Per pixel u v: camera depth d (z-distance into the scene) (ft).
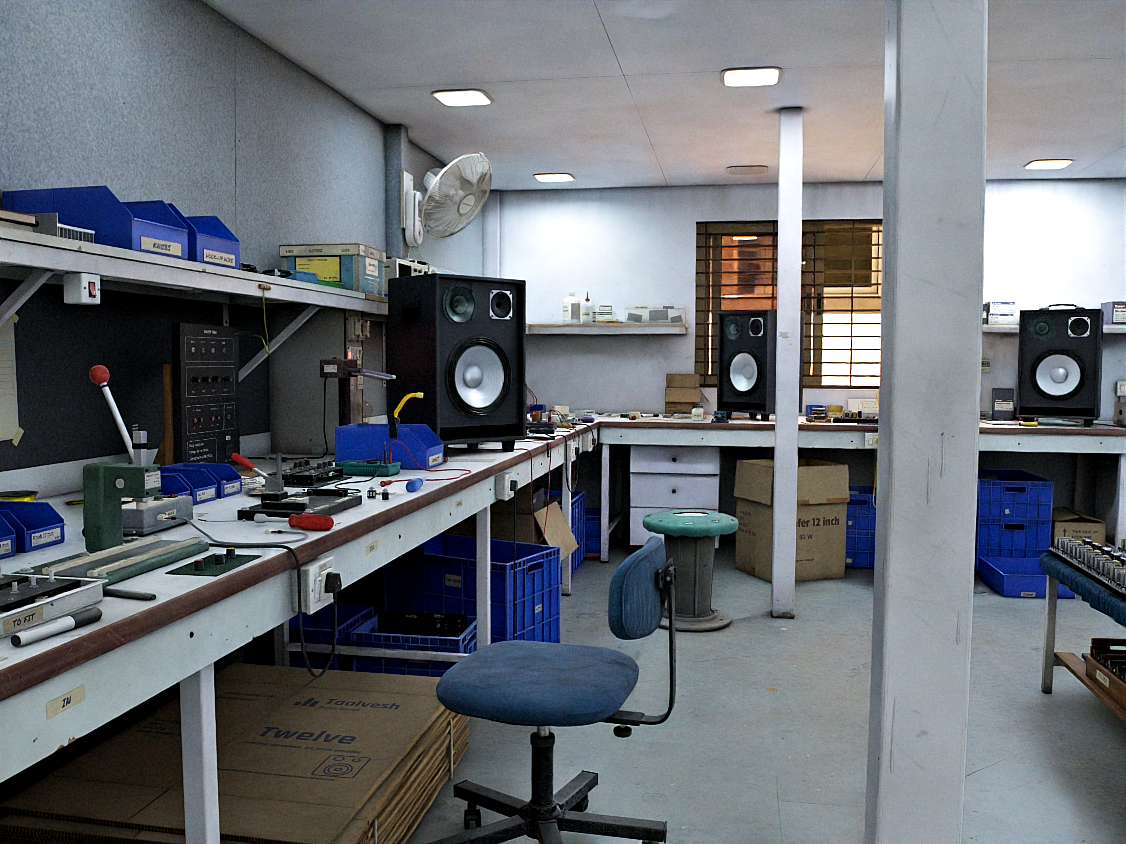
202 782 4.874
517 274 20.994
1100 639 10.114
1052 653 10.946
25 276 7.298
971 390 3.521
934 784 3.633
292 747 7.697
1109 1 9.546
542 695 6.603
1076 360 16.849
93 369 5.337
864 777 8.783
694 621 13.823
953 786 3.620
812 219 19.801
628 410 20.739
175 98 9.372
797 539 16.744
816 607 15.004
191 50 9.623
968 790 8.482
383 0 9.812
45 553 5.434
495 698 6.612
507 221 20.960
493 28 10.663
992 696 10.916
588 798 8.373
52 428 7.753
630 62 11.873
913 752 3.640
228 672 9.550
